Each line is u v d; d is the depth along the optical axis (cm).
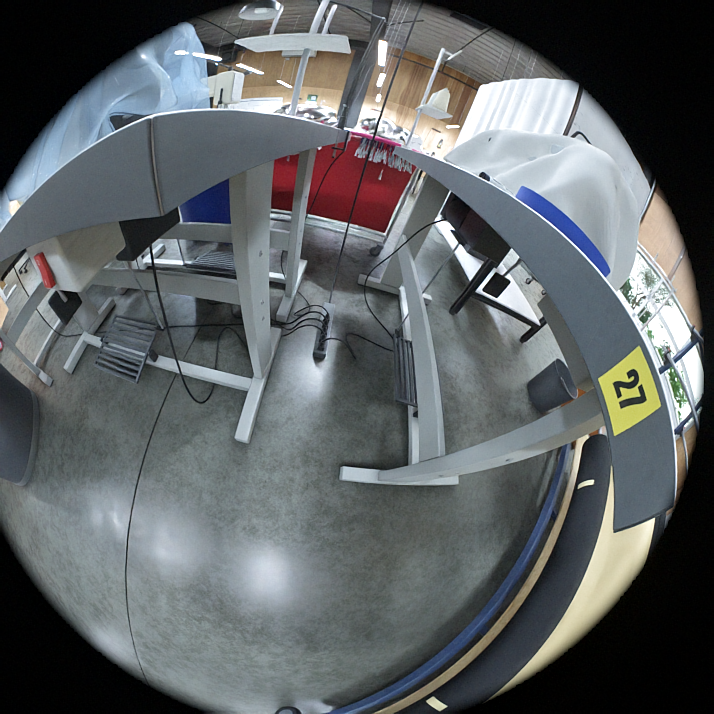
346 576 49.0
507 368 114.0
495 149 33.2
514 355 123.5
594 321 5.9
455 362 105.2
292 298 98.1
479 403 94.6
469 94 249.5
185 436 62.5
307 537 54.7
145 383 67.4
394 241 165.9
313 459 68.6
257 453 65.8
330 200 113.1
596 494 29.6
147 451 55.7
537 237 9.7
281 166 94.8
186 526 47.3
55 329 58.4
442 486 70.3
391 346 101.1
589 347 6.2
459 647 19.8
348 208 116.5
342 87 336.4
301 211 65.2
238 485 59.0
